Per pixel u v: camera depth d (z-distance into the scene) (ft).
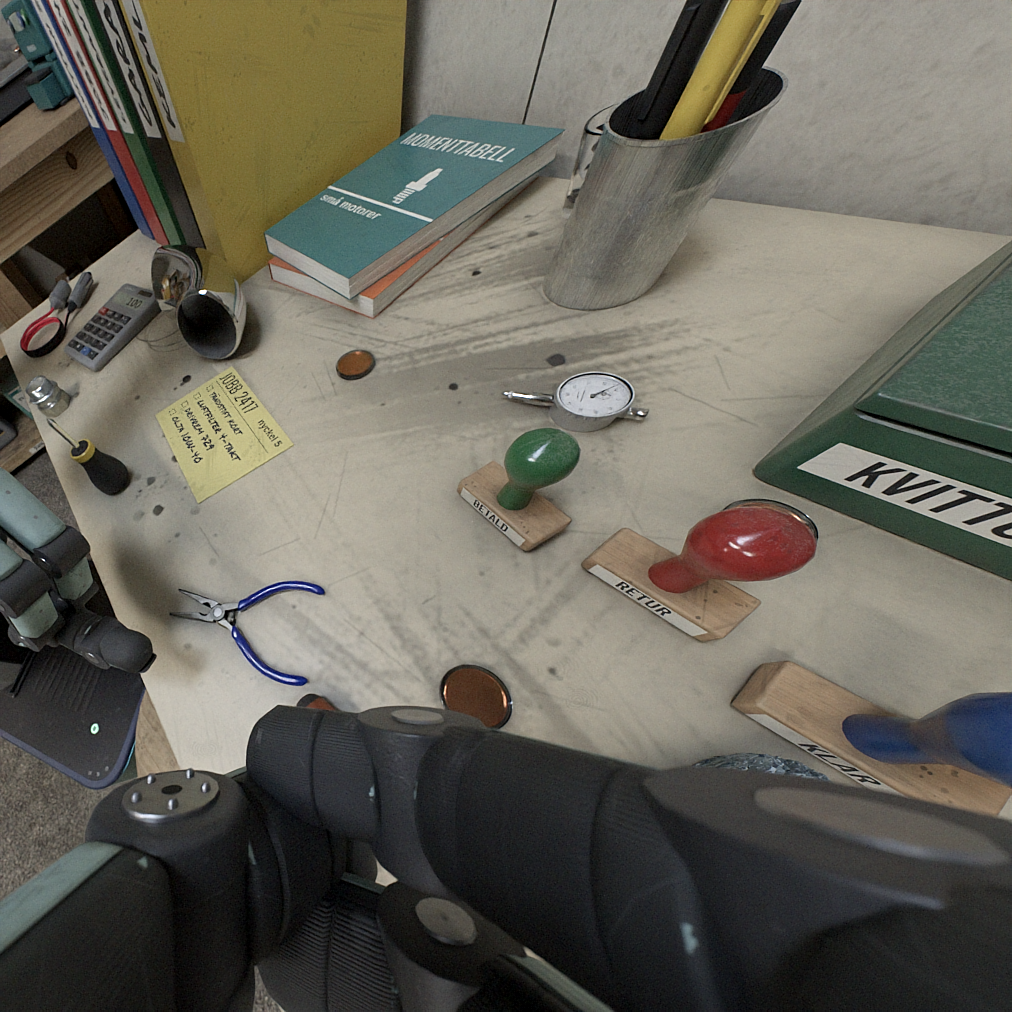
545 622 0.670
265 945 0.176
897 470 0.520
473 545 0.769
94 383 1.559
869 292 0.731
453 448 0.881
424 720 0.196
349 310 1.224
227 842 0.168
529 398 0.843
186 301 1.539
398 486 0.885
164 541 1.052
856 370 0.667
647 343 0.836
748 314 0.790
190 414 1.254
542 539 0.686
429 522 0.822
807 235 0.823
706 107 0.624
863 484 0.555
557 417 0.811
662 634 0.610
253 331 1.349
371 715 0.216
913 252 0.737
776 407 0.698
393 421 0.972
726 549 0.462
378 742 0.190
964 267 0.696
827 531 0.598
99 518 1.183
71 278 4.709
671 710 0.568
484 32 1.140
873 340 0.693
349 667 0.746
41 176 1.962
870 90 0.740
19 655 2.923
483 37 1.148
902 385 0.485
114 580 1.050
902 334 0.630
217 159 1.192
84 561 0.695
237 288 1.182
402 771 0.178
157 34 0.951
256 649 0.825
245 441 1.113
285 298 1.373
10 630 0.671
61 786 3.347
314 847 0.208
